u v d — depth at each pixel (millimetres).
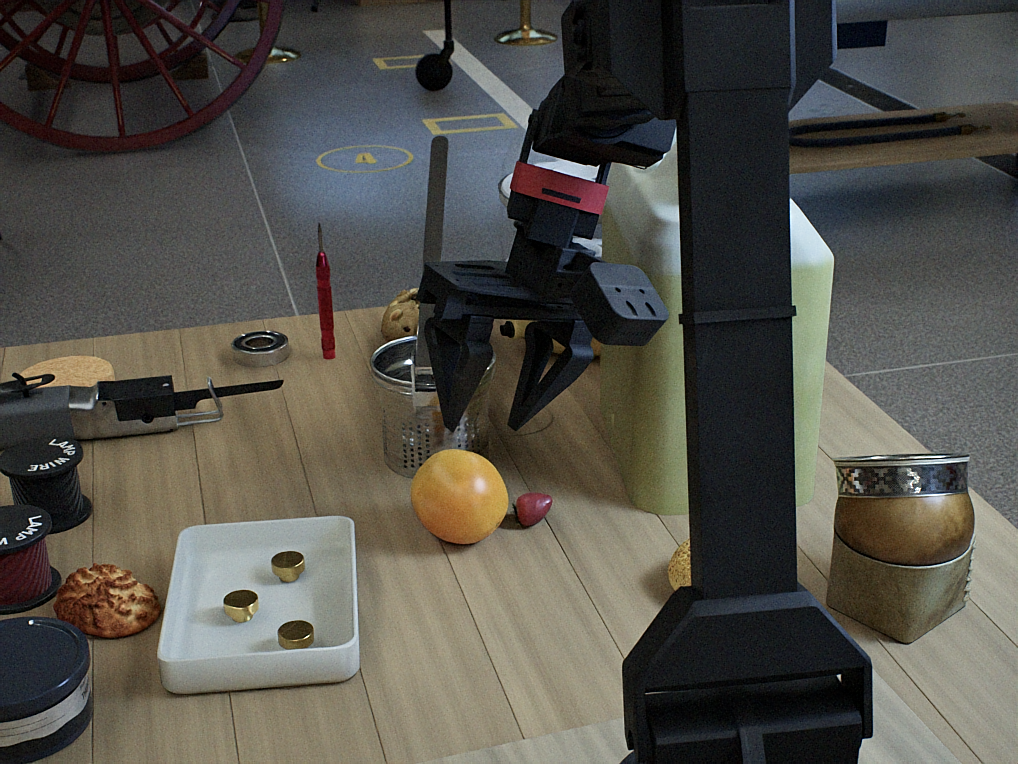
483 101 5686
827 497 1076
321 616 939
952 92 5701
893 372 3324
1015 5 3970
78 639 847
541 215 906
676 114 569
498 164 4894
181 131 5112
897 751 797
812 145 4218
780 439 587
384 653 906
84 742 832
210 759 817
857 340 3494
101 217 4442
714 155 564
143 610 935
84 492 1100
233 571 990
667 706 612
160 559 1011
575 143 855
